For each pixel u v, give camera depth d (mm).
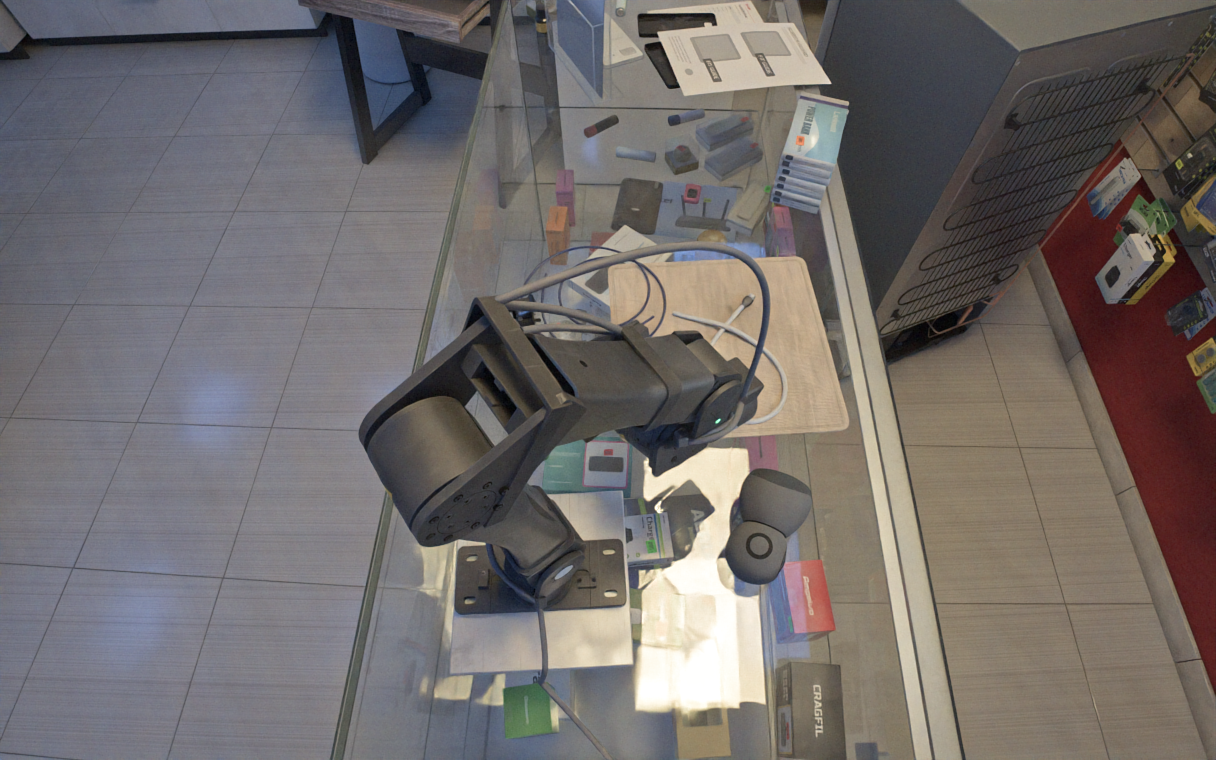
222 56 2935
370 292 2164
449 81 2782
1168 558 1569
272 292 2170
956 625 1584
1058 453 1827
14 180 2507
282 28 2893
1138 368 1693
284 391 1964
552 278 379
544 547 528
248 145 2583
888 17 1219
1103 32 1013
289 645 1574
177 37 2999
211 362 2022
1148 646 1543
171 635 1584
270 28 2893
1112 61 1089
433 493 343
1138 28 1037
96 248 2295
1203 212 1315
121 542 1713
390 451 358
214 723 1478
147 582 1655
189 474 1819
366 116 2389
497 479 361
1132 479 1697
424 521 341
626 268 953
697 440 569
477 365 373
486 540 435
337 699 1509
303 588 1649
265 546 1708
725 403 544
